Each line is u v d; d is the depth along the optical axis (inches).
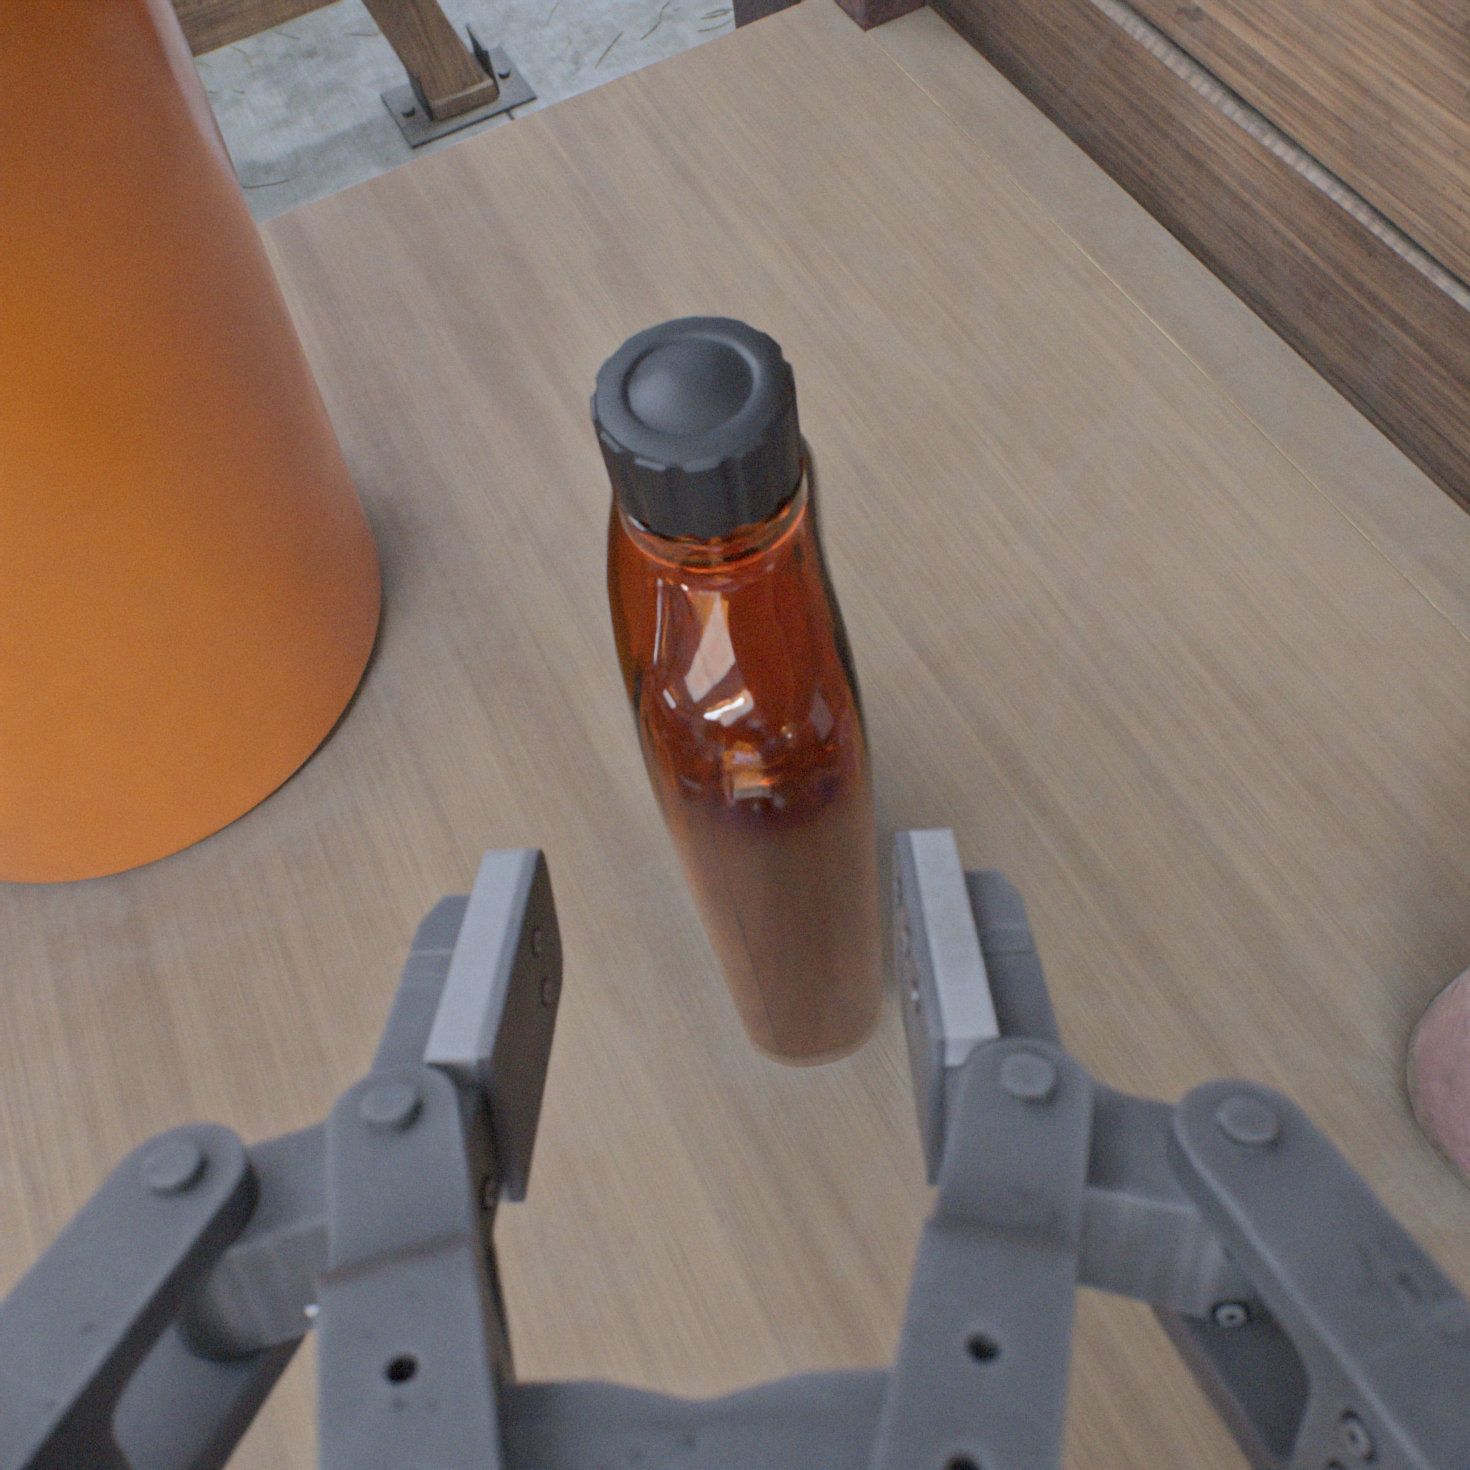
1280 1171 4.27
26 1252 13.96
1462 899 14.17
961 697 16.08
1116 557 16.85
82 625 12.09
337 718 16.60
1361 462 17.17
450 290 20.72
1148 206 20.65
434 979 5.62
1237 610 16.26
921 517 17.50
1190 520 17.01
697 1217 13.40
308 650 15.33
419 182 22.13
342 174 73.30
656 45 76.07
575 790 16.02
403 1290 3.86
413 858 15.79
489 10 79.64
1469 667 15.53
